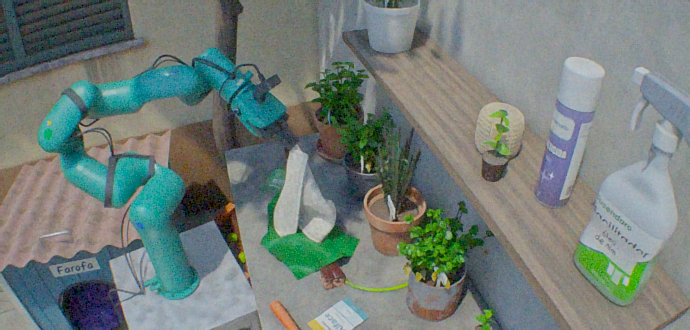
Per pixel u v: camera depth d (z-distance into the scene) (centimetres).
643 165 44.2
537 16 72.4
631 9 52.2
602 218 50.0
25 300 153.2
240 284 126.2
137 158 111.9
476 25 91.7
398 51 105.4
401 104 88.6
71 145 103.1
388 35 102.4
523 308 95.2
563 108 56.8
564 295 53.3
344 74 138.1
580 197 67.1
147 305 119.4
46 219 154.6
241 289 124.9
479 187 69.3
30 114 197.4
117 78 204.9
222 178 256.5
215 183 256.9
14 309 201.9
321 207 118.2
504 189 68.8
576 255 55.9
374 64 101.1
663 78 40.3
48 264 147.5
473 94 91.0
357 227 132.0
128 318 115.6
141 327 113.6
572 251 58.8
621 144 60.5
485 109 72.8
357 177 132.7
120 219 155.1
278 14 213.2
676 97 38.0
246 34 214.2
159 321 115.5
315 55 231.9
